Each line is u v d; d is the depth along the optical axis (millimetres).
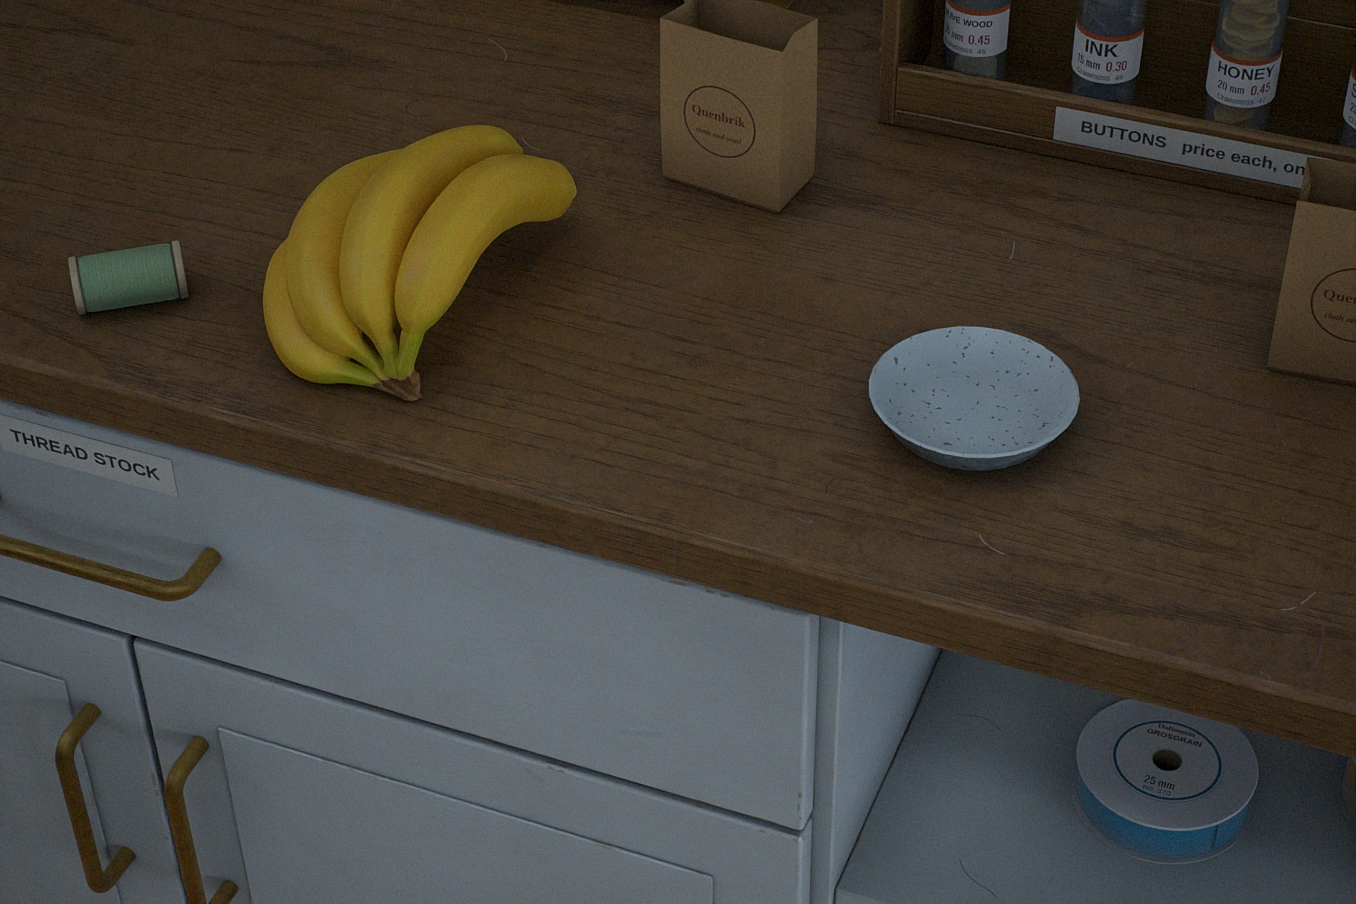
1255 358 1240
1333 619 1094
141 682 1409
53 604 1383
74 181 1380
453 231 1190
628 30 1500
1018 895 1307
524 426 1206
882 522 1148
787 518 1151
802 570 1128
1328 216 1164
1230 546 1132
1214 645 1082
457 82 1456
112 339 1266
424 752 1336
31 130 1422
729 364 1242
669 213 1347
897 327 1264
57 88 1457
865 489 1166
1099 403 1214
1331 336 1204
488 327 1269
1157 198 1352
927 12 1425
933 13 1438
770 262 1310
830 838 1279
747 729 1221
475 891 1395
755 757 1232
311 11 1524
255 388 1232
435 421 1210
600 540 1167
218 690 1374
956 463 1165
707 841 1289
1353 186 1197
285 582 1290
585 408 1217
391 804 1374
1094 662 1093
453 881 1398
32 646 1418
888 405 1202
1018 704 1416
